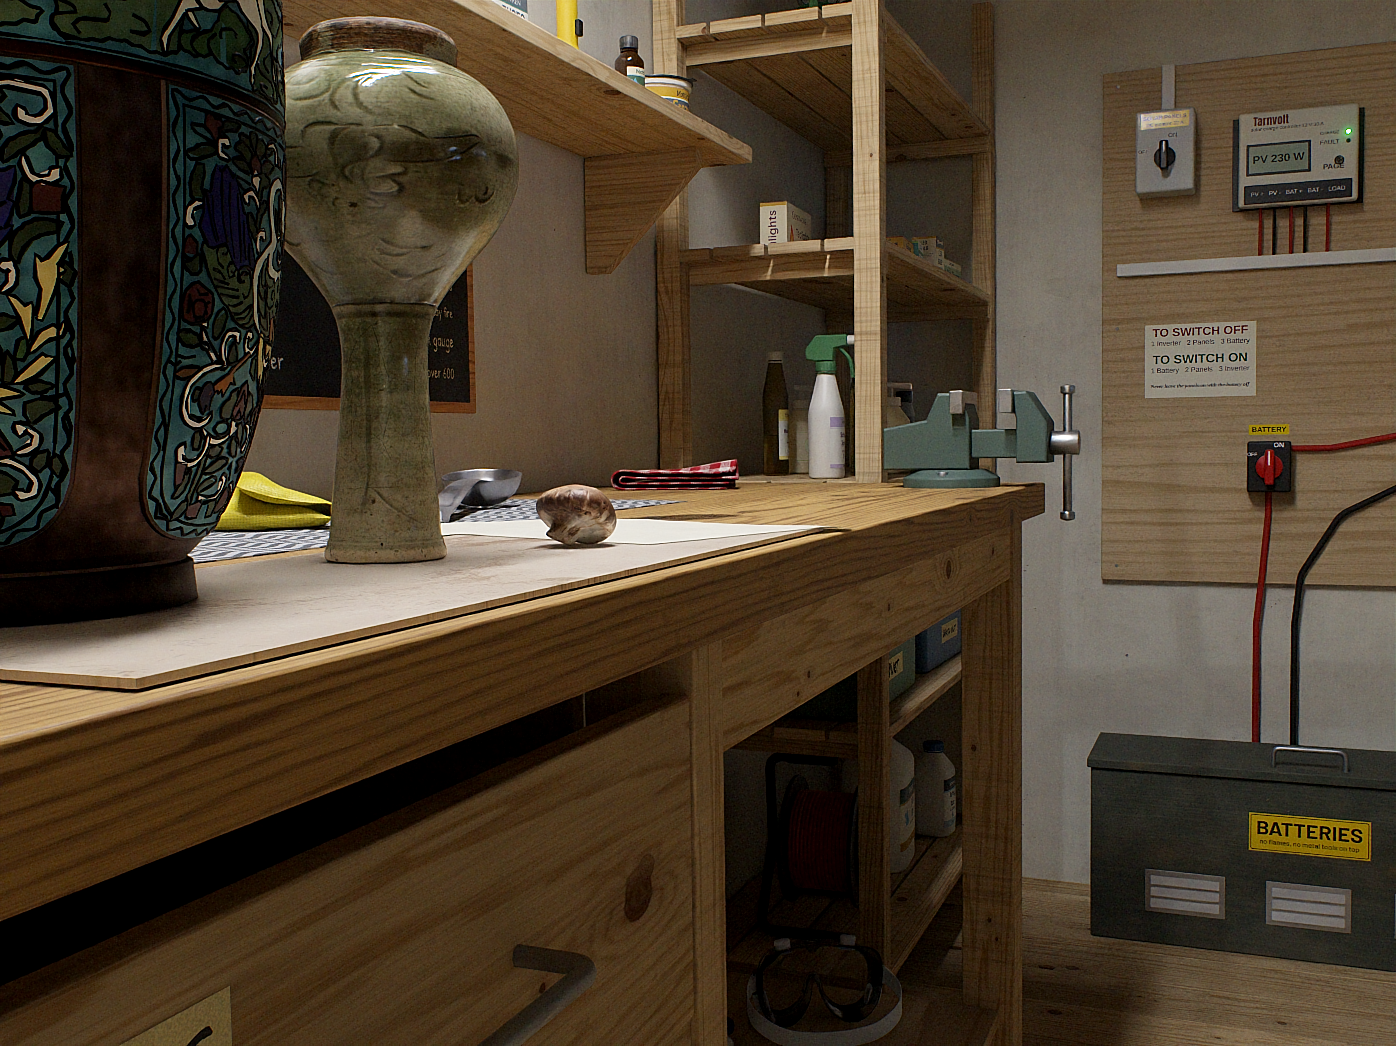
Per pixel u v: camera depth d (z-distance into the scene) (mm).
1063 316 2843
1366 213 2599
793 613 939
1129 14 2757
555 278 1819
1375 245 2596
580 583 590
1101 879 2580
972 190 2830
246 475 1020
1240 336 2697
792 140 2747
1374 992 2315
